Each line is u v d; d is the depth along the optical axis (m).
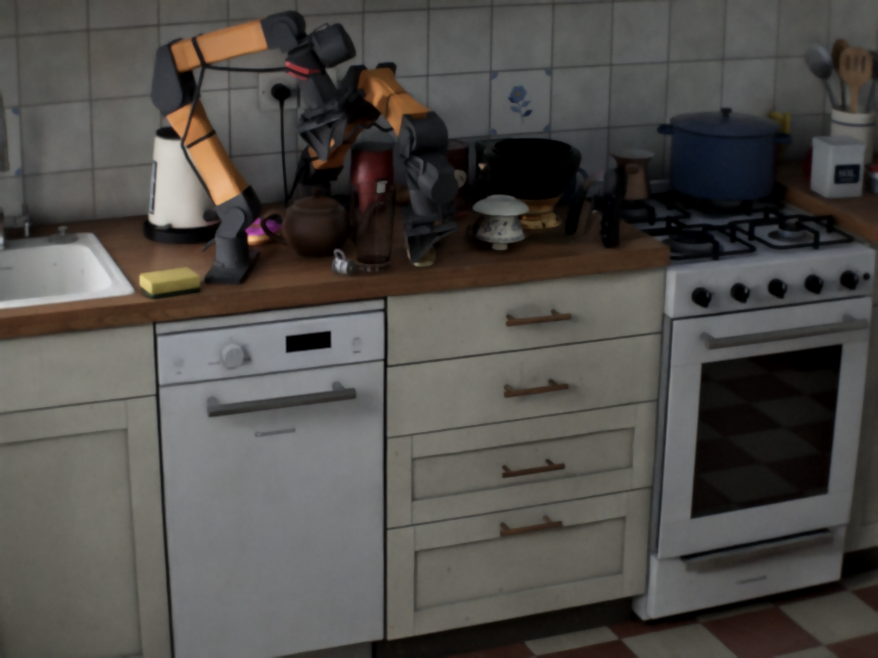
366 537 3.483
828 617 3.882
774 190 3.965
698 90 4.107
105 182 3.653
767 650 3.742
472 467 3.534
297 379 3.319
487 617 3.655
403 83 3.830
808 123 4.250
